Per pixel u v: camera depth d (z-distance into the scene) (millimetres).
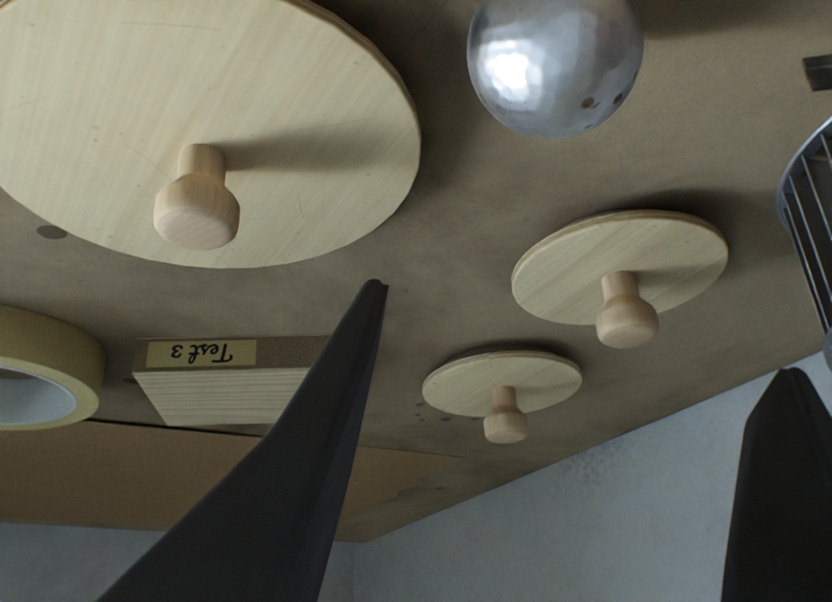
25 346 329
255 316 354
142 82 204
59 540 724
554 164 266
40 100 208
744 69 230
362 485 616
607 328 296
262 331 368
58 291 324
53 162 231
